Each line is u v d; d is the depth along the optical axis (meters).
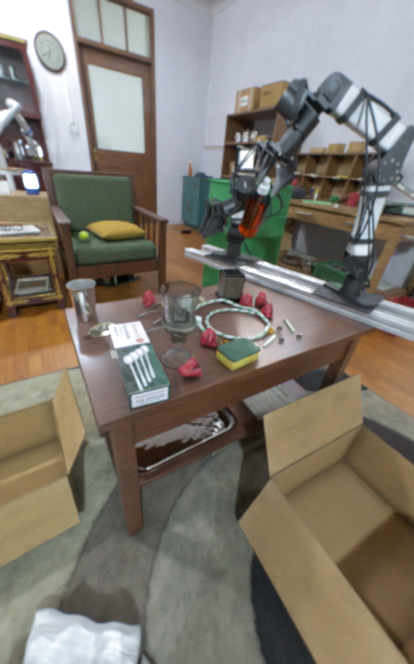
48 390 1.259
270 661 0.621
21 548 0.698
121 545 0.774
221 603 0.690
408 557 0.805
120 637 0.563
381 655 0.522
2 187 2.069
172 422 0.629
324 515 0.879
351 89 0.662
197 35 3.798
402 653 0.616
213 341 0.688
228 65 3.713
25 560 0.736
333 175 2.579
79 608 0.667
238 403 1.064
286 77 3.006
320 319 0.879
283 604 0.698
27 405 1.175
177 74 3.888
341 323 0.866
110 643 0.558
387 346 1.833
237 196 0.880
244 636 0.648
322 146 2.805
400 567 0.783
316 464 0.915
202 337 0.683
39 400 1.204
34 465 0.948
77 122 3.595
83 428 0.704
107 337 0.703
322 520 0.866
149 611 0.669
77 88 3.444
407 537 0.848
